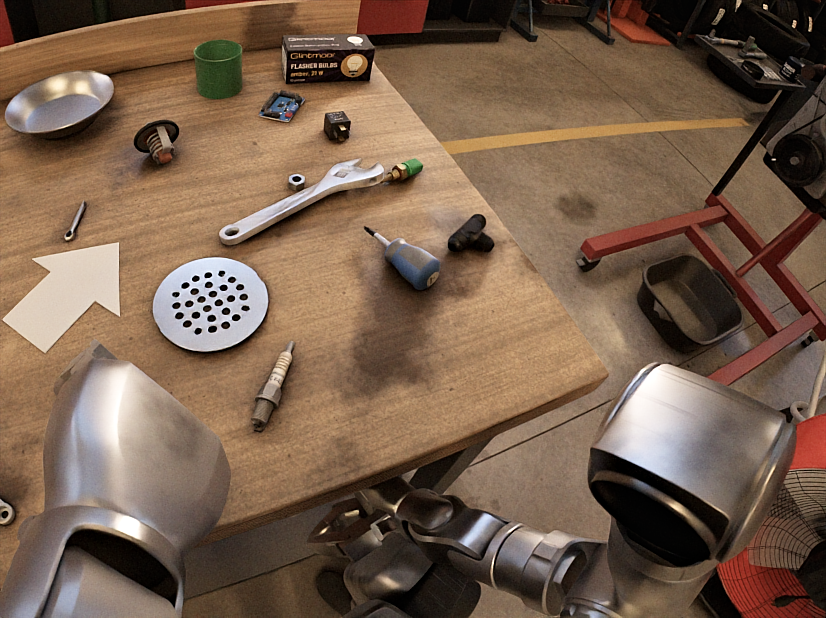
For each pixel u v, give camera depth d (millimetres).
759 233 2207
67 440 167
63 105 598
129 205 529
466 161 2069
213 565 932
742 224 1935
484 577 392
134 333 442
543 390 478
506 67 2656
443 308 515
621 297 1770
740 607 1048
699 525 157
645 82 2942
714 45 1515
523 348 503
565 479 1340
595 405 1492
